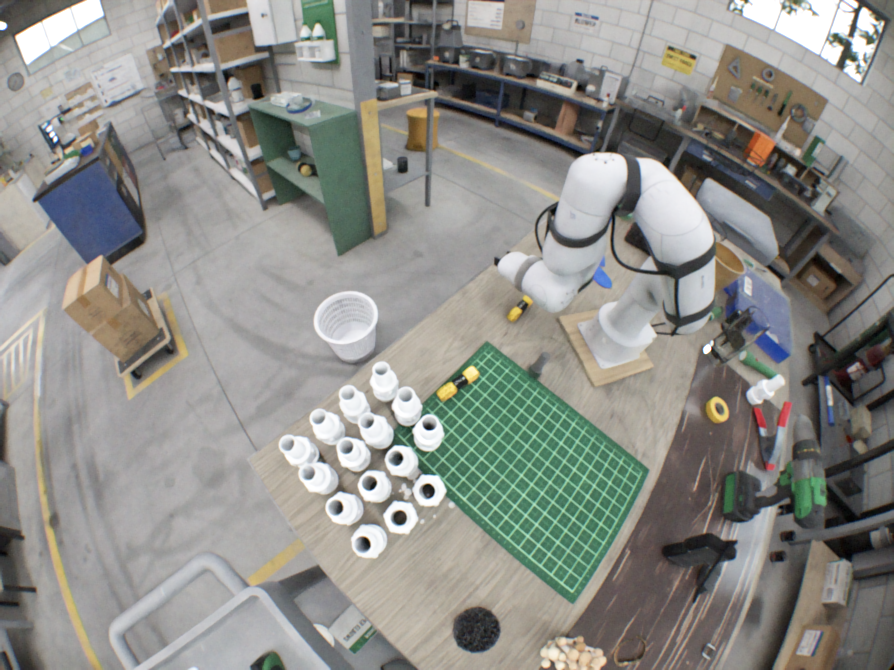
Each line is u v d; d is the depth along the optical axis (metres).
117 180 1.862
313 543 0.411
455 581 0.382
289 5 1.187
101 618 0.572
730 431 0.503
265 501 1.073
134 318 1.246
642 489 0.456
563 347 0.660
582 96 2.826
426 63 3.740
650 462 0.487
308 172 1.862
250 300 1.752
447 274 1.908
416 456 0.490
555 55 3.029
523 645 0.310
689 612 0.292
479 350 0.649
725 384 0.579
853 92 0.839
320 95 1.560
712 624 0.264
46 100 2.238
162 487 1.037
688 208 0.264
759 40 1.338
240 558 0.911
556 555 0.398
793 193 1.572
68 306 0.932
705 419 0.528
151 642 0.588
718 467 0.457
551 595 0.359
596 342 0.619
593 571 0.374
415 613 0.350
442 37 3.312
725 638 0.236
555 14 2.659
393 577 0.385
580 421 0.547
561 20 2.667
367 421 0.476
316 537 0.418
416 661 0.299
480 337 0.675
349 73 1.281
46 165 2.777
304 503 0.452
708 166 2.502
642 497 0.447
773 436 0.436
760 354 0.634
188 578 0.318
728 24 1.471
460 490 0.474
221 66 1.436
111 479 1.002
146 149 3.901
